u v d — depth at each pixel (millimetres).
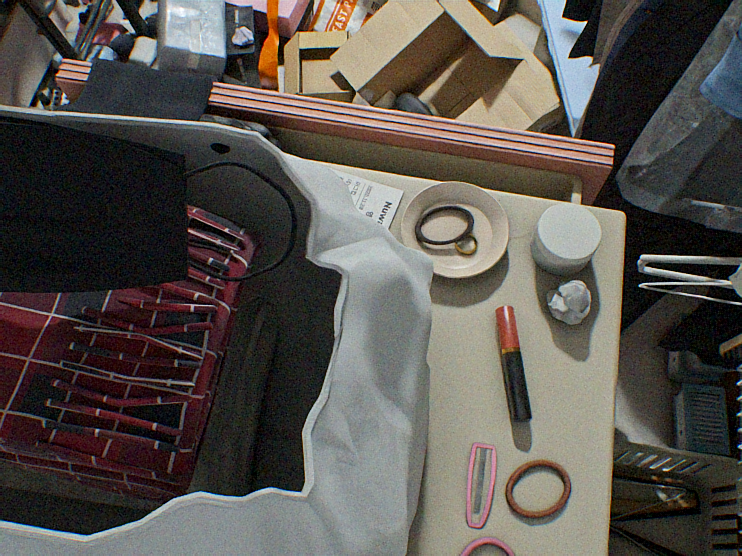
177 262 312
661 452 1451
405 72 1885
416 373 442
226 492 408
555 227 572
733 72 425
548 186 720
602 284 590
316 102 708
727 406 1627
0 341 316
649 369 1688
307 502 326
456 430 541
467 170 722
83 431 297
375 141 712
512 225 614
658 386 1670
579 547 506
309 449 339
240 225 361
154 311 318
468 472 522
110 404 306
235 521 310
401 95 1914
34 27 1897
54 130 291
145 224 305
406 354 431
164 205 301
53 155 292
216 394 385
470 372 559
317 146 736
